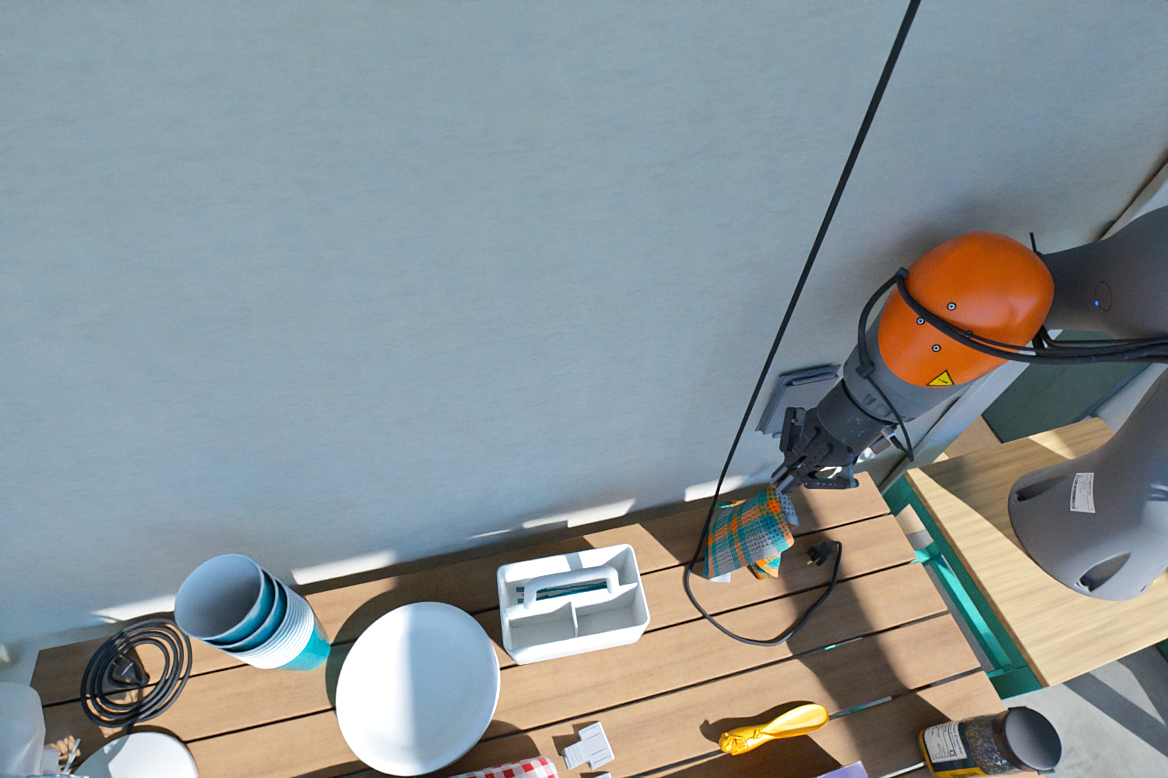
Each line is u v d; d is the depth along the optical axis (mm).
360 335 529
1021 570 889
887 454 1071
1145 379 1530
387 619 809
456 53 353
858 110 465
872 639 854
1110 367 1556
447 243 467
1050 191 592
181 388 523
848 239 575
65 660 801
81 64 306
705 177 479
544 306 558
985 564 894
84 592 773
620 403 725
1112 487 787
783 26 389
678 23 372
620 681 812
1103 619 843
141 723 757
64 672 791
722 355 685
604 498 927
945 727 712
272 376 540
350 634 840
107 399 510
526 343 590
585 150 435
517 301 532
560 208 468
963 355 511
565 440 758
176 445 576
